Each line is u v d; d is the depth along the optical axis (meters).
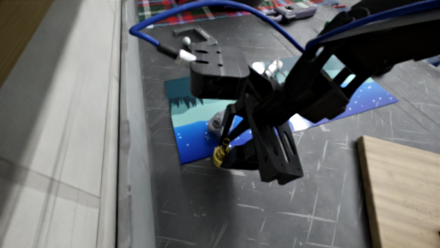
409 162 0.272
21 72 0.107
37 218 0.093
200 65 0.130
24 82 0.107
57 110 0.129
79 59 0.179
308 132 0.324
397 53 0.121
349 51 0.132
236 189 0.260
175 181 0.266
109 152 0.191
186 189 0.259
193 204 0.247
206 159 0.288
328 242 0.223
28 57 0.115
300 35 0.540
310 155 0.296
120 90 0.269
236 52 0.152
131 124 0.243
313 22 0.595
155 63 0.442
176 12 0.125
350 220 0.238
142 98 0.359
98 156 0.167
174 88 0.385
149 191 0.245
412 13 0.099
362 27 0.109
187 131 0.317
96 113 0.185
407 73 0.435
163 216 0.237
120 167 0.195
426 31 0.102
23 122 0.099
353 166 0.285
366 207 0.248
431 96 0.387
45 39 0.136
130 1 0.558
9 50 0.076
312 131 0.325
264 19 0.148
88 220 0.131
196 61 0.134
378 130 0.329
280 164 0.155
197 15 0.611
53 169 0.111
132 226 0.166
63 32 0.163
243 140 0.308
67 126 0.135
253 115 0.179
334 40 0.131
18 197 0.086
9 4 0.082
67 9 0.181
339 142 0.312
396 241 0.210
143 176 0.236
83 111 0.162
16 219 0.083
